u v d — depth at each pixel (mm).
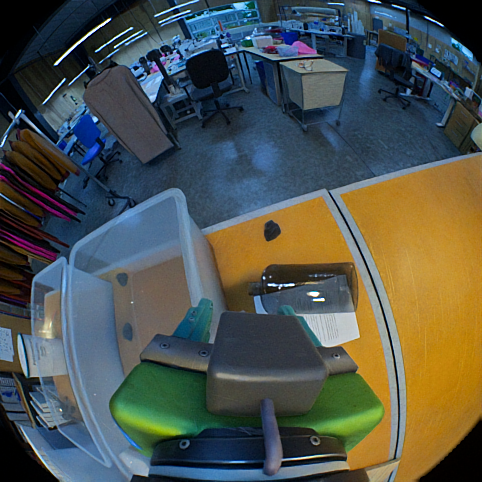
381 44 839
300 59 1148
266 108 1960
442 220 263
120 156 2450
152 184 1888
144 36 4089
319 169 1440
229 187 1586
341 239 325
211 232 400
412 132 1342
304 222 356
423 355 188
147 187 1894
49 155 744
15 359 666
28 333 1093
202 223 1515
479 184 224
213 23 4414
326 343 266
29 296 806
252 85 2347
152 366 52
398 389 182
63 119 3628
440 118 1295
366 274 289
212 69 1272
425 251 261
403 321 234
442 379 135
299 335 52
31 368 201
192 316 117
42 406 260
